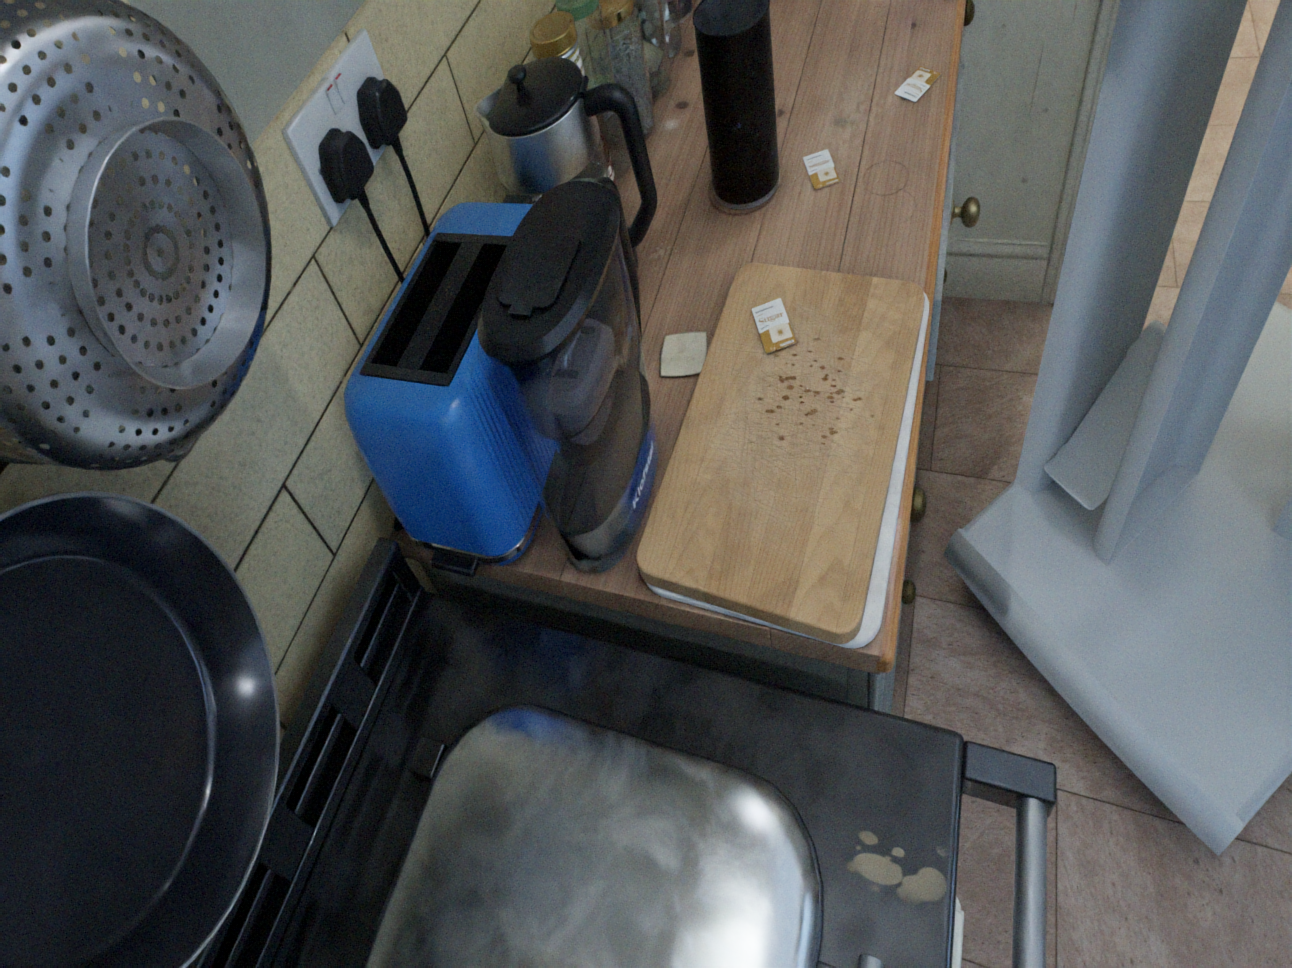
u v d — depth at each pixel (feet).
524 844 2.168
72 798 1.646
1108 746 4.683
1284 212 4.003
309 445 2.565
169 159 1.471
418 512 2.644
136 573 1.851
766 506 2.549
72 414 1.373
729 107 3.210
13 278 1.244
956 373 6.738
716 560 2.487
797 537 2.462
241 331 1.633
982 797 2.227
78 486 1.876
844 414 2.670
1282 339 5.591
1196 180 7.248
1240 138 3.225
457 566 2.748
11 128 1.216
